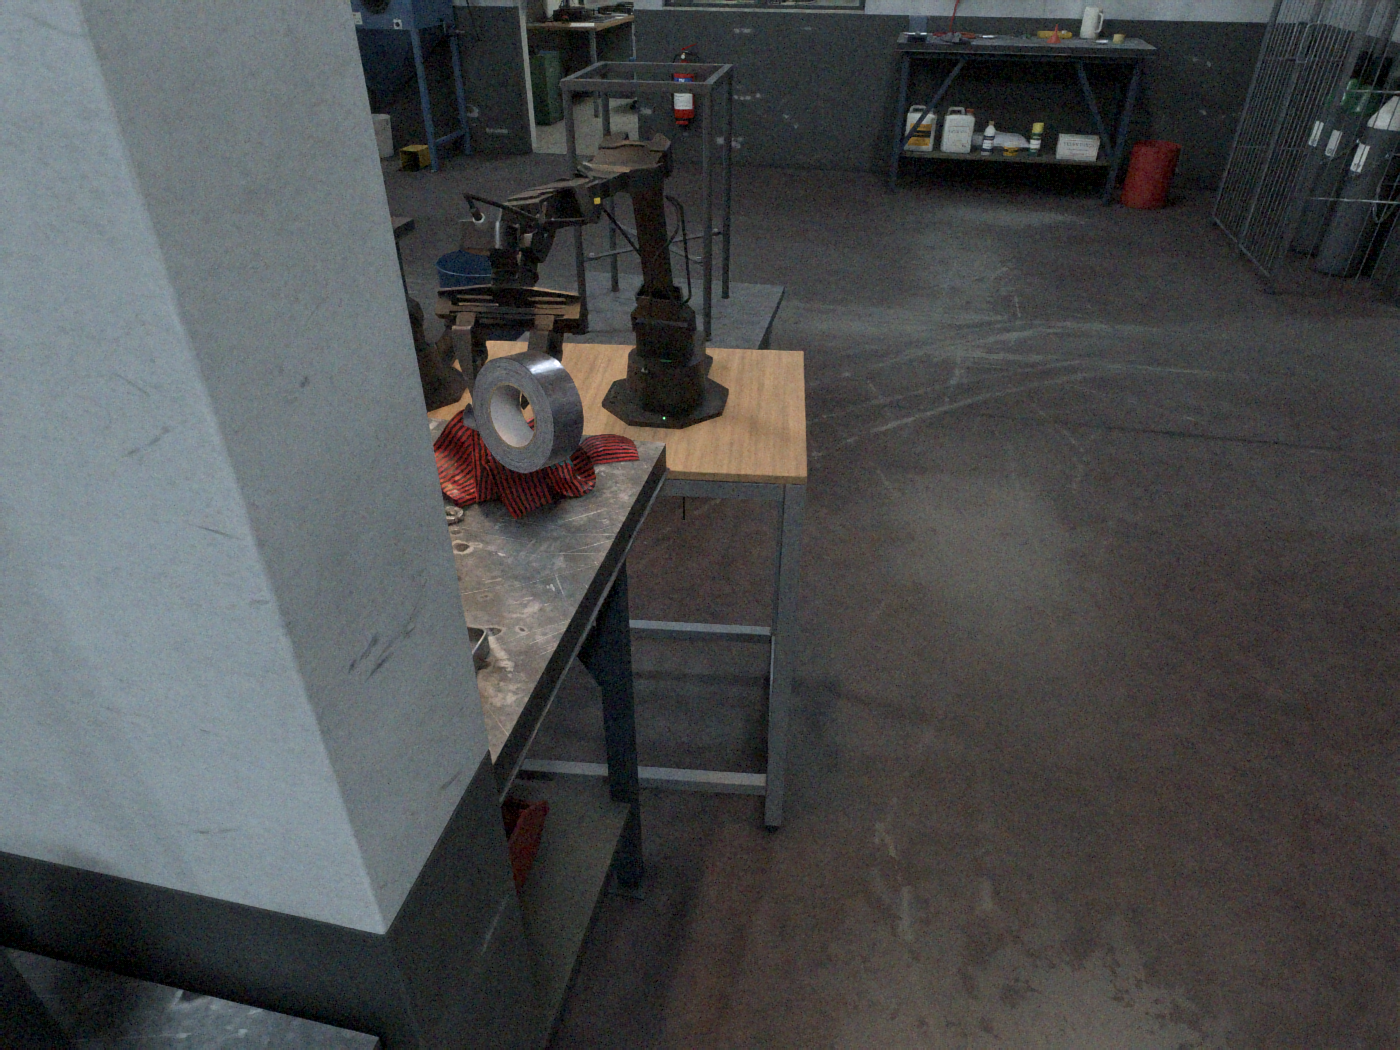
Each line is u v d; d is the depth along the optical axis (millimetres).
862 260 4839
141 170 293
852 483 2903
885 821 1808
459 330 898
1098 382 3553
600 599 1013
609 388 1555
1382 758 1949
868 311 4199
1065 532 2672
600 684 1398
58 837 543
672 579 2474
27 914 612
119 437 352
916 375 3603
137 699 447
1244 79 5781
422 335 1516
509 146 7025
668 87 2345
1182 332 3995
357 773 470
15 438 365
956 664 2193
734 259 4846
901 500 2818
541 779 1752
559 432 837
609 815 1512
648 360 1473
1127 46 5359
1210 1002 1506
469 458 1108
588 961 1561
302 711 423
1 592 423
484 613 928
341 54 385
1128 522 2719
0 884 596
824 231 5296
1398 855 1745
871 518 2732
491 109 6901
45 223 306
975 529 2684
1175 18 5685
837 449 3091
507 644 888
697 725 2023
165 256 306
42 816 533
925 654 2223
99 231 303
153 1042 571
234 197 334
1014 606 2381
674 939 1596
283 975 579
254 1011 588
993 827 1796
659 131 6725
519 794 1548
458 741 589
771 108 6473
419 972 574
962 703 2083
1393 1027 1472
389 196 5942
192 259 318
